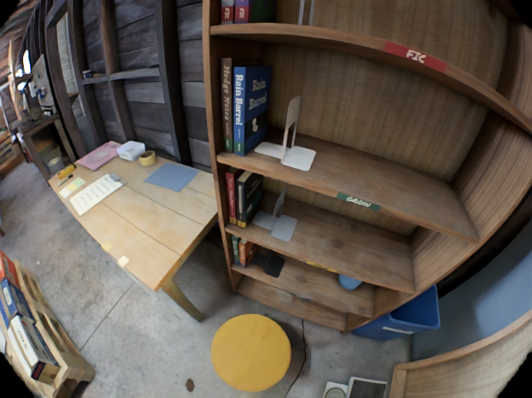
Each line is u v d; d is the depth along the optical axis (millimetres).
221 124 477
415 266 584
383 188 443
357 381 710
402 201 407
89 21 744
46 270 969
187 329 967
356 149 609
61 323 716
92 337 748
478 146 376
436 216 371
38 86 1588
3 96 2581
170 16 593
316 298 819
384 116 510
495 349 239
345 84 506
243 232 698
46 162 1739
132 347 794
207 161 1107
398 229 723
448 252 427
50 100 1546
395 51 216
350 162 531
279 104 631
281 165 484
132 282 1139
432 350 665
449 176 504
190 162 1145
